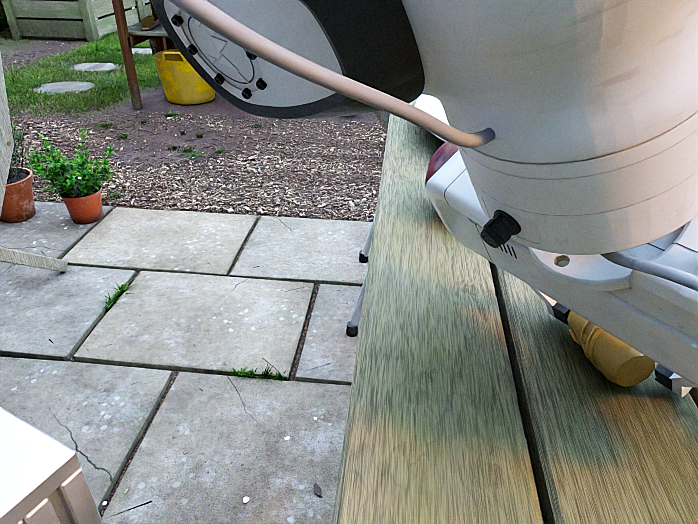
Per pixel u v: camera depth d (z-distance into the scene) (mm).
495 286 396
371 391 287
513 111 151
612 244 179
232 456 1208
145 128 3100
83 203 2057
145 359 1467
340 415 1311
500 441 261
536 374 299
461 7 128
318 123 3212
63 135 2966
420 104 659
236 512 1093
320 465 1191
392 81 154
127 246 1975
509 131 156
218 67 187
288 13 144
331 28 141
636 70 135
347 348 1515
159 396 1360
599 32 124
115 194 2324
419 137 625
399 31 143
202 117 3288
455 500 234
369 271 388
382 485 240
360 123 3193
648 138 146
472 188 265
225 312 1647
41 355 1481
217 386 1389
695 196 170
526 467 248
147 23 3214
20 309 1649
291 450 1224
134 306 1666
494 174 176
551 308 327
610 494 237
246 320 1616
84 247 1966
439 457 252
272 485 1147
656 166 154
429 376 297
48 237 2023
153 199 2303
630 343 255
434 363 306
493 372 300
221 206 2264
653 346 240
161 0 171
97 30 5229
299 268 1861
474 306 352
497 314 347
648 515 229
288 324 1603
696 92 141
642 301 224
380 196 492
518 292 366
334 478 1163
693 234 203
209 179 2503
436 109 677
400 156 574
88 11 5060
